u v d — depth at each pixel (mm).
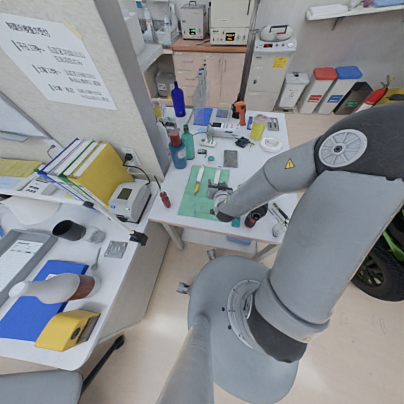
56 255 741
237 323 415
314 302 243
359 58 2269
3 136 856
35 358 566
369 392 989
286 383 436
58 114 705
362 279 1178
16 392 720
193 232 1295
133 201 730
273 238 692
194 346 205
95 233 765
